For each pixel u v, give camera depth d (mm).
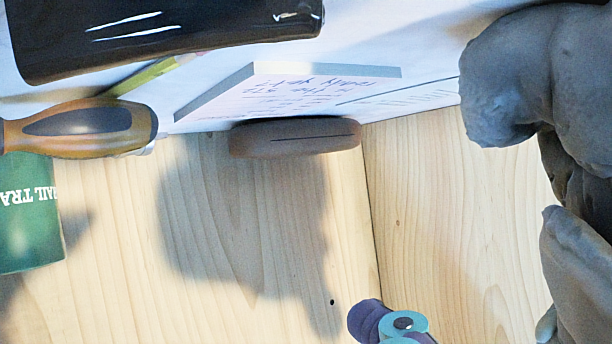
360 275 649
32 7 75
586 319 195
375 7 185
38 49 80
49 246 276
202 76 254
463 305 583
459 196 565
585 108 160
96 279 395
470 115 211
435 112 570
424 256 614
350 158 644
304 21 94
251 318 521
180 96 294
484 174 538
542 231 199
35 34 78
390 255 653
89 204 393
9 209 250
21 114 232
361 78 295
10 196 251
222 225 500
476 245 559
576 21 164
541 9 183
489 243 546
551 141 222
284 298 556
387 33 226
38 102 219
